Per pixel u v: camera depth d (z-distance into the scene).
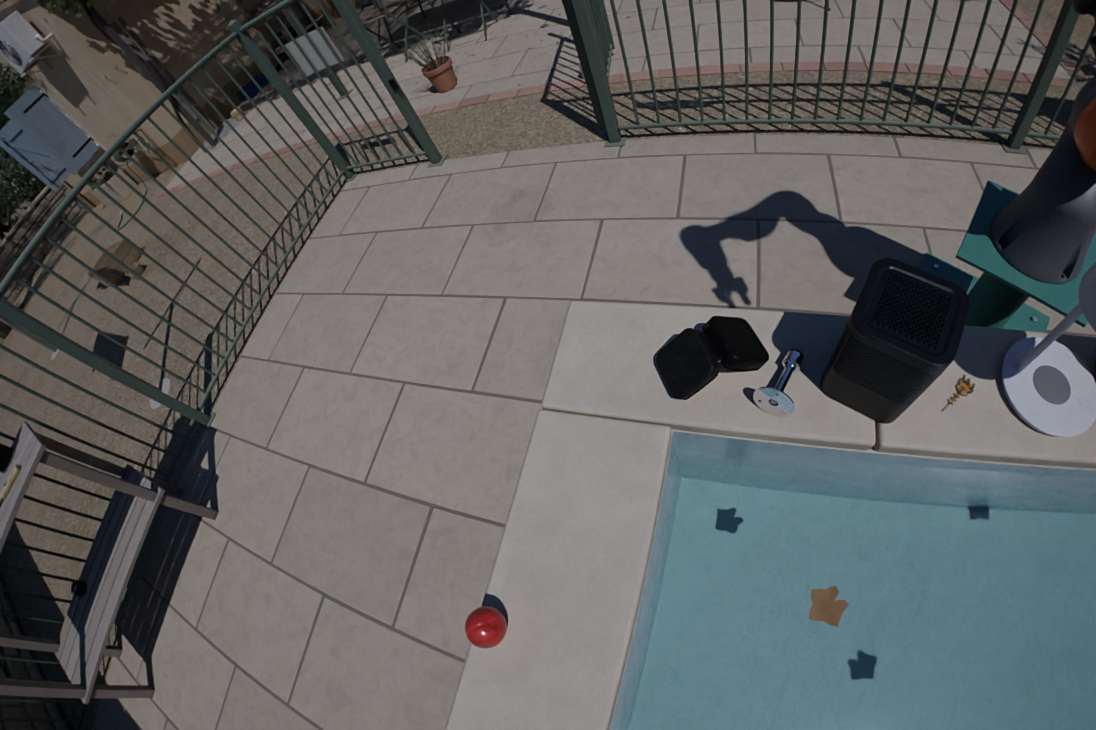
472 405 1.515
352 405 1.692
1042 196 0.627
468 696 0.608
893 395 0.546
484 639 0.599
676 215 1.661
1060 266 0.655
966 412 0.572
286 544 1.460
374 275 2.064
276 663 1.231
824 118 1.579
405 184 2.413
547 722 0.558
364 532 1.393
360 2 6.155
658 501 0.689
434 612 1.188
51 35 3.168
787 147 1.664
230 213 3.226
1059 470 0.504
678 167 1.794
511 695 0.593
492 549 1.239
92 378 2.805
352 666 1.164
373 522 1.402
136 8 3.810
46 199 6.923
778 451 0.734
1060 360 0.526
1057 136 1.163
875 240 1.328
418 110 2.912
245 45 1.868
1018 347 0.568
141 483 1.464
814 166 1.572
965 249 0.802
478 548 1.253
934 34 1.780
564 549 0.690
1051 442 0.494
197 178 4.238
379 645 1.179
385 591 1.265
